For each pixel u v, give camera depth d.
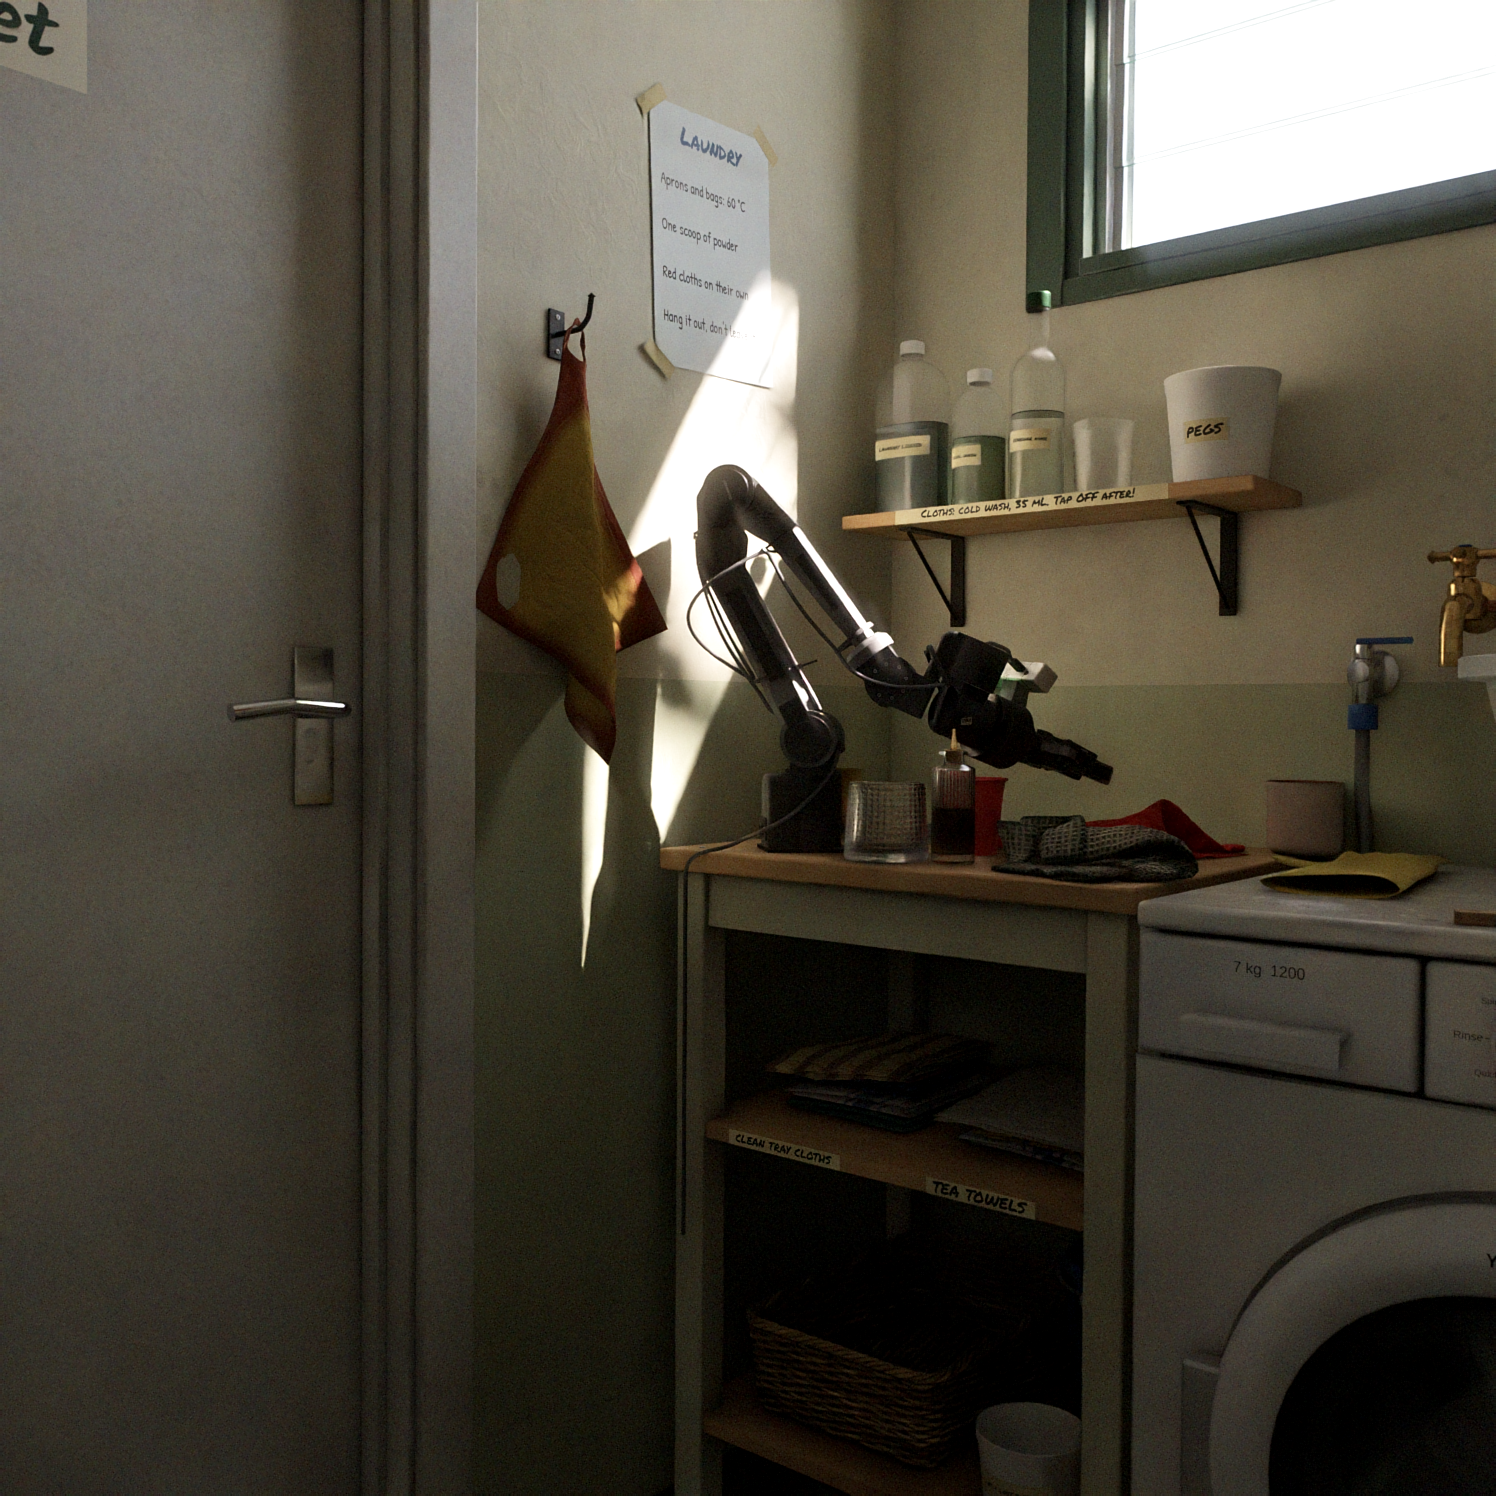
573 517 1.483
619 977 1.613
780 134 1.806
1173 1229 1.156
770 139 1.792
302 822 1.370
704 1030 1.604
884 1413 1.516
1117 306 1.795
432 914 1.390
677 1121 1.628
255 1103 1.337
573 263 1.541
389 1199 1.414
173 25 1.258
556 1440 1.551
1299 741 1.658
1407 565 1.582
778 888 1.541
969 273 1.929
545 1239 1.534
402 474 1.390
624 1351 1.629
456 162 1.397
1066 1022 1.848
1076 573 1.834
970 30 1.924
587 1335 1.584
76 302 1.197
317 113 1.369
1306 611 1.652
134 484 1.238
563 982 1.547
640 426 1.624
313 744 1.372
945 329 1.953
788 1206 1.856
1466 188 1.530
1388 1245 1.010
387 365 1.399
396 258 1.393
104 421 1.217
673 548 1.669
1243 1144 1.119
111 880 1.229
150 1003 1.257
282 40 1.340
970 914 1.391
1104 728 1.811
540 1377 1.532
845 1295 1.783
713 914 1.600
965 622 1.938
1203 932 1.138
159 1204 1.267
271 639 1.342
